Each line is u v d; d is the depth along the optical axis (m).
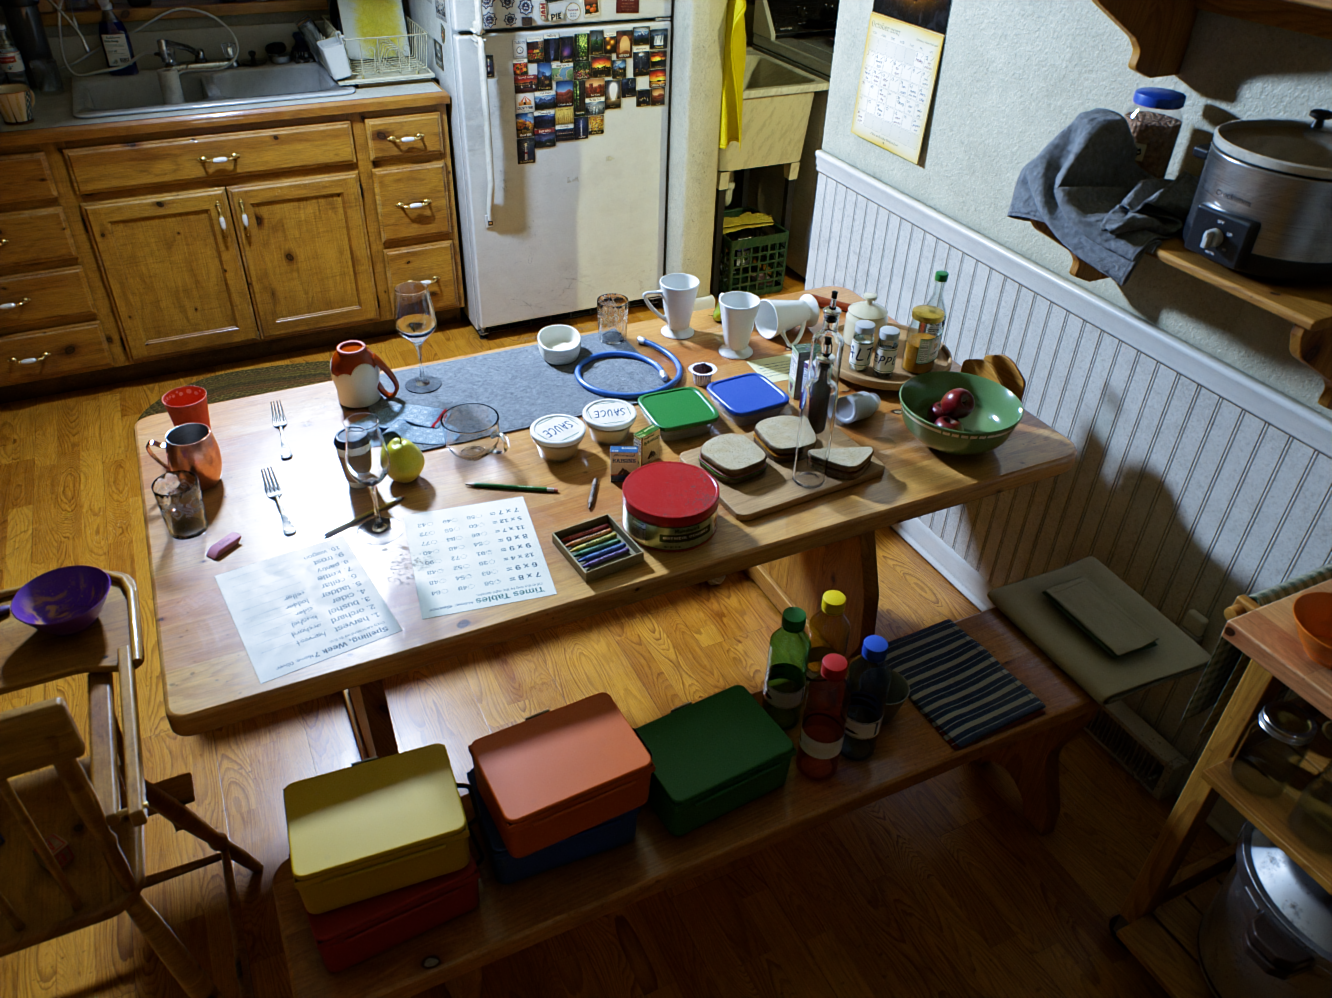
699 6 3.436
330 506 1.811
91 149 3.103
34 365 3.366
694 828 1.623
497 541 1.740
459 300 3.930
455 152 3.605
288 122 3.316
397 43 3.659
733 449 1.902
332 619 1.574
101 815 1.276
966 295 2.517
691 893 2.033
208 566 1.670
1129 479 2.188
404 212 3.626
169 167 3.218
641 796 1.527
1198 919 1.872
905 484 1.909
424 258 3.753
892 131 2.608
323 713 2.391
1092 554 2.338
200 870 2.049
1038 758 2.110
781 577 2.669
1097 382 2.205
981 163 2.372
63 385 3.533
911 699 1.862
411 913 1.419
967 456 1.993
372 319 3.802
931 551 2.891
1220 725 1.608
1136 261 1.676
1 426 3.364
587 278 3.957
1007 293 2.387
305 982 1.412
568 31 3.405
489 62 3.346
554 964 1.906
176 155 3.208
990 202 2.376
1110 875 2.089
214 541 1.723
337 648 1.523
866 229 2.822
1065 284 2.200
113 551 2.855
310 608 1.593
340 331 3.867
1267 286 1.541
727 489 1.855
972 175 2.408
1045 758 2.089
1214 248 1.561
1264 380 1.856
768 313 2.404
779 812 1.660
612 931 1.963
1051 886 2.065
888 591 2.795
